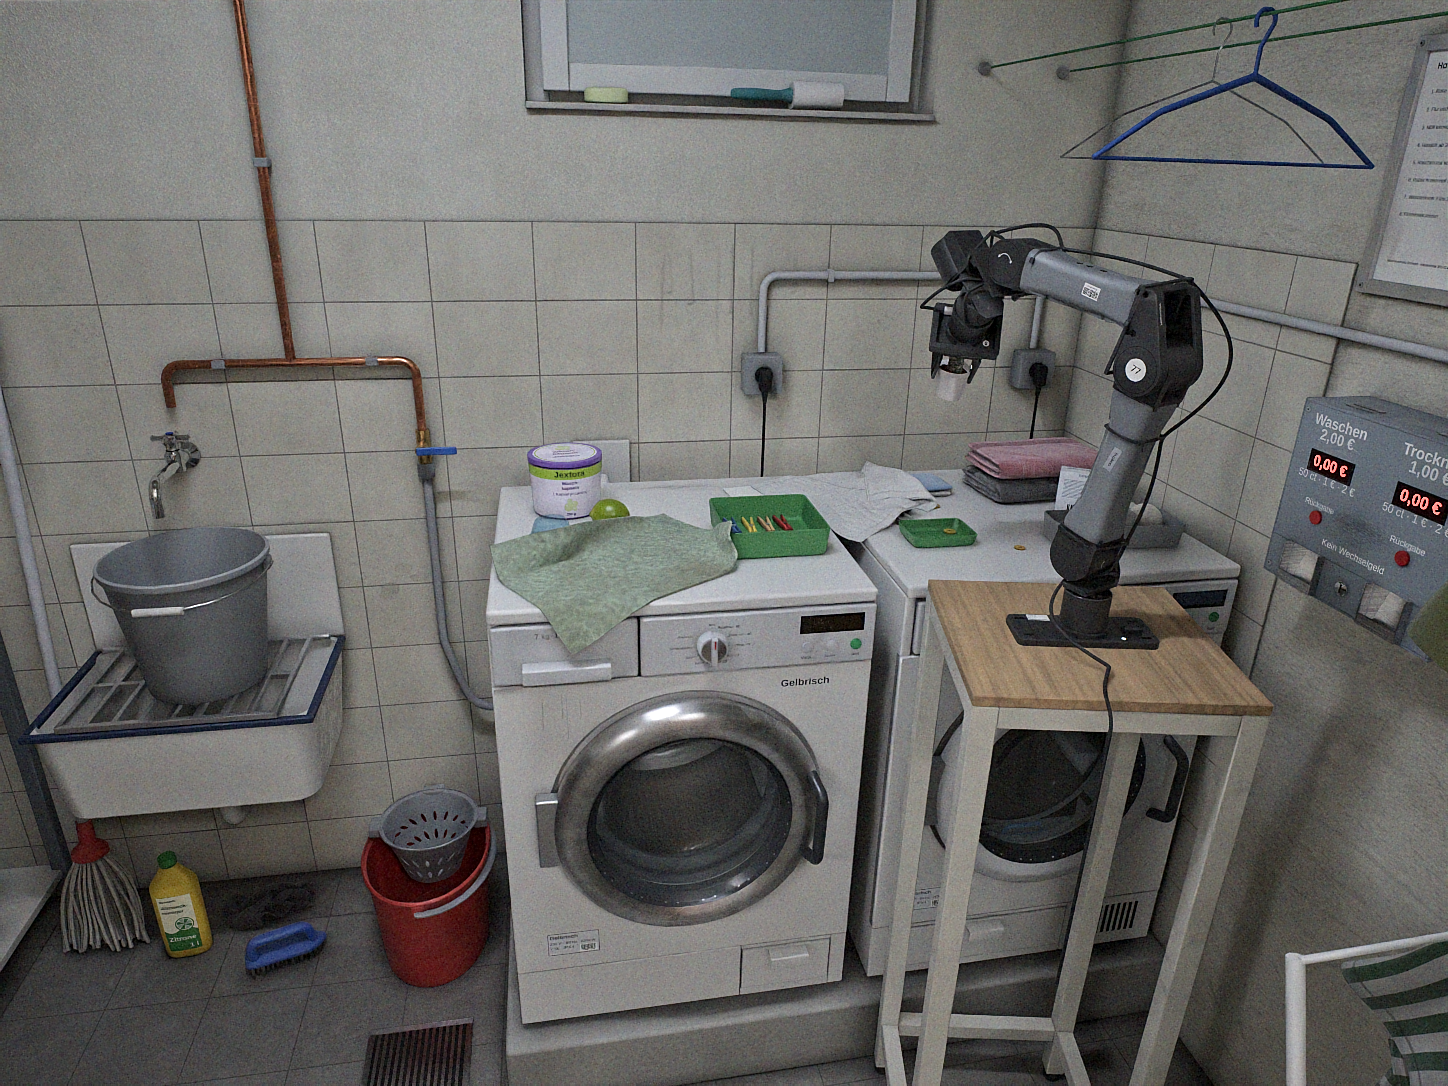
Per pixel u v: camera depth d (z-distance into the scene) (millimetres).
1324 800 1479
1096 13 1850
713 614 1427
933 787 1601
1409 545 1185
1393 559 1209
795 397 2031
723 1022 1712
